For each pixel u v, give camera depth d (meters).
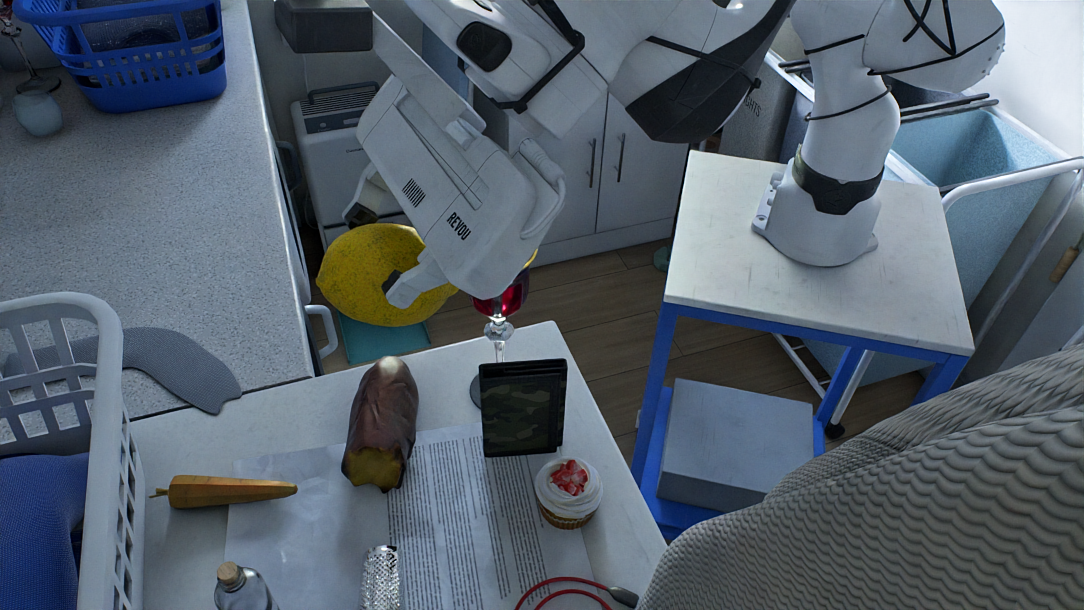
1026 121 1.606
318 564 0.697
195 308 0.928
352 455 0.724
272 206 1.075
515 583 0.688
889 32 0.853
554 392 0.715
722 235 1.135
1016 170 1.429
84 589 0.474
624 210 2.292
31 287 0.948
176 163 1.145
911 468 0.239
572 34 0.418
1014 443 0.202
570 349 2.097
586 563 0.703
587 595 0.679
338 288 0.492
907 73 0.868
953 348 0.987
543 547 0.713
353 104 2.081
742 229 1.146
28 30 1.288
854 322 1.010
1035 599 0.203
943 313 1.026
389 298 0.474
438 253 0.444
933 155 1.664
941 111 1.578
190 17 1.247
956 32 0.812
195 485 0.719
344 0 0.390
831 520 0.274
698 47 0.512
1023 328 1.730
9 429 0.796
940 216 1.180
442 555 0.706
